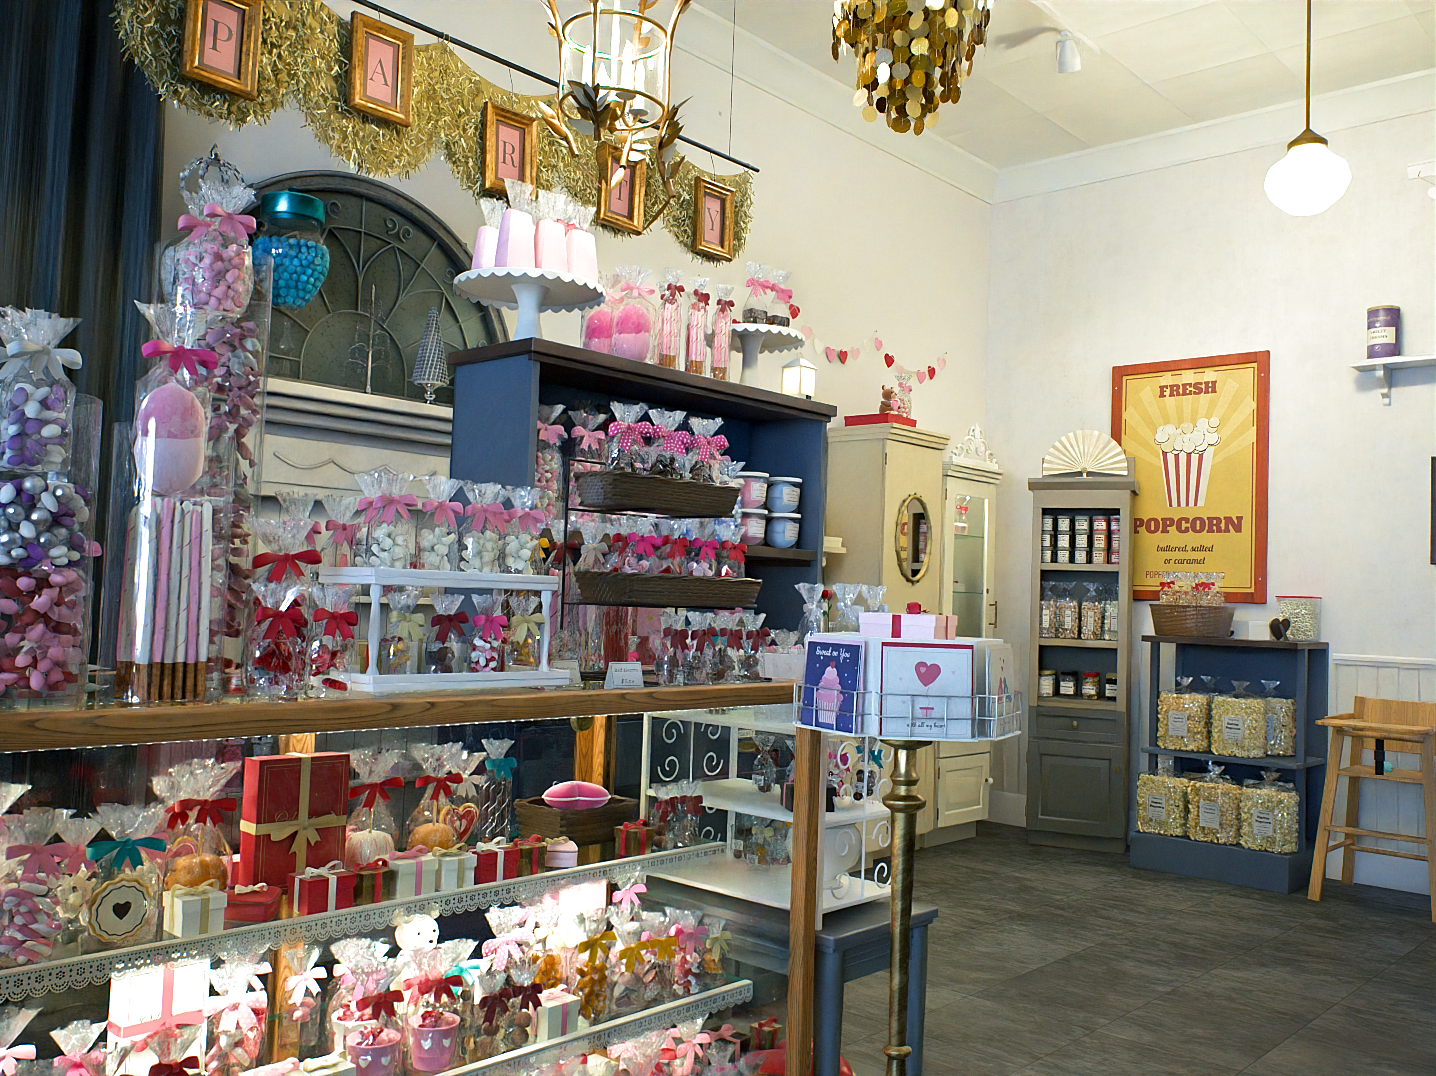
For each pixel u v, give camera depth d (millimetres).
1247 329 6068
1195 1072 3197
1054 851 6054
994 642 2067
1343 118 5795
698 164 5295
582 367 3054
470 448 3098
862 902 2475
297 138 3926
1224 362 6105
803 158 5828
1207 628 5703
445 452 4228
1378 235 5691
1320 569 5772
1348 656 5653
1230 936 4566
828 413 3765
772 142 5661
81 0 3282
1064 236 6769
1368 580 5630
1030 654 6225
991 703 1971
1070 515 6477
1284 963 4235
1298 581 5835
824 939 2314
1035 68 5628
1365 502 5659
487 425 3056
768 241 5634
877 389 6256
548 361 2975
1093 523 6212
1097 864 5779
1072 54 5162
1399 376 5595
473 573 1826
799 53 5561
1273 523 5928
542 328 4656
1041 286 6845
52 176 3274
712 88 5364
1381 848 5523
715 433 3857
